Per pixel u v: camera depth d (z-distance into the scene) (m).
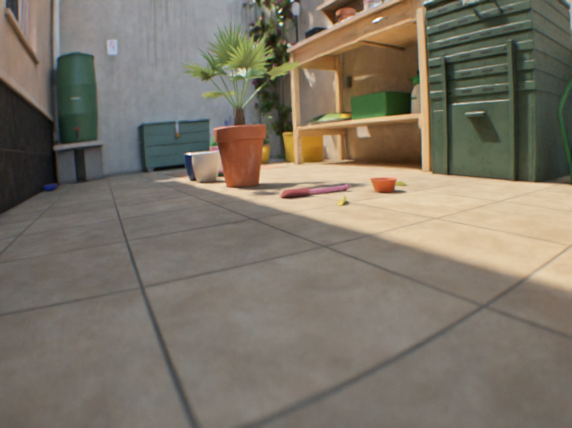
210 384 0.287
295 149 3.176
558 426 0.190
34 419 0.231
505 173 1.410
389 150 2.902
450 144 1.662
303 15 3.785
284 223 0.875
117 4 3.921
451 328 0.339
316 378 0.288
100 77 3.939
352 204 1.067
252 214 1.016
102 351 0.336
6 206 1.581
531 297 0.375
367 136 3.123
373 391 0.264
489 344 0.300
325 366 0.303
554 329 0.301
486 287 0.420
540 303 0.357
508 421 0.207
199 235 0.810
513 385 0.240
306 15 3.734
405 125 2.711
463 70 1.543
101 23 3.860
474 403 0.232
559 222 0.683
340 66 3.293
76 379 0.287
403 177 1.701
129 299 0.467
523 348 0.283
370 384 0.273
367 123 2.518
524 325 0.320
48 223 1.112
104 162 4.076
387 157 2.932
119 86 4.064
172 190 1.807
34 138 2.458
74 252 0.720
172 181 2.373
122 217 1.118
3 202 1.532
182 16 4.336
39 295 0.482
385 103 2.315
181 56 4.395
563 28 1.392
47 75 3.267
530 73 1.251
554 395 0.218
